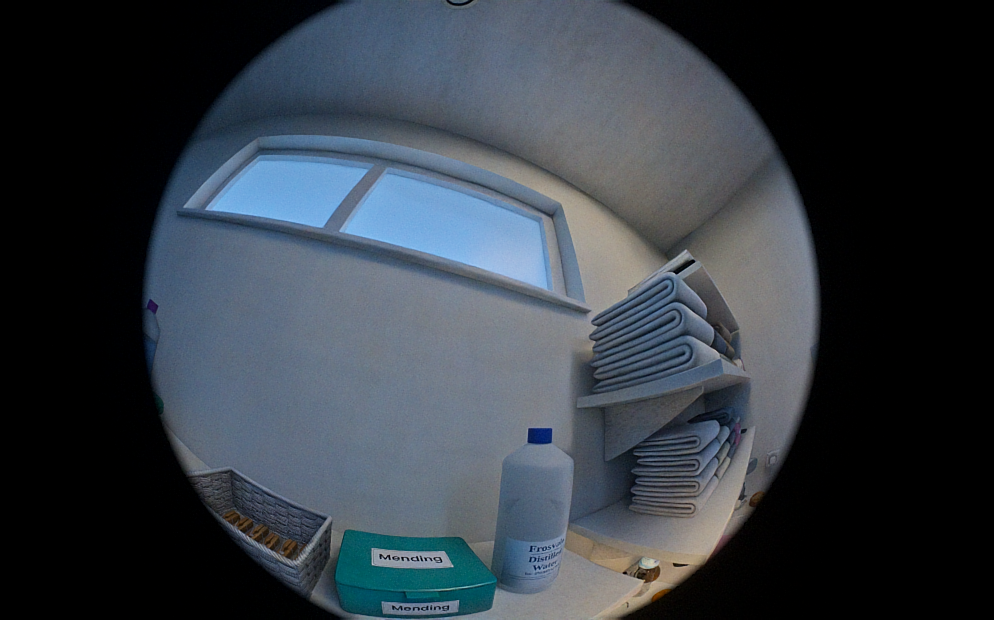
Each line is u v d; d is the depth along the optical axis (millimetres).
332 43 263
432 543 154
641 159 720
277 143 457
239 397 182
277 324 261
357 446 243
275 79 286
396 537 150
